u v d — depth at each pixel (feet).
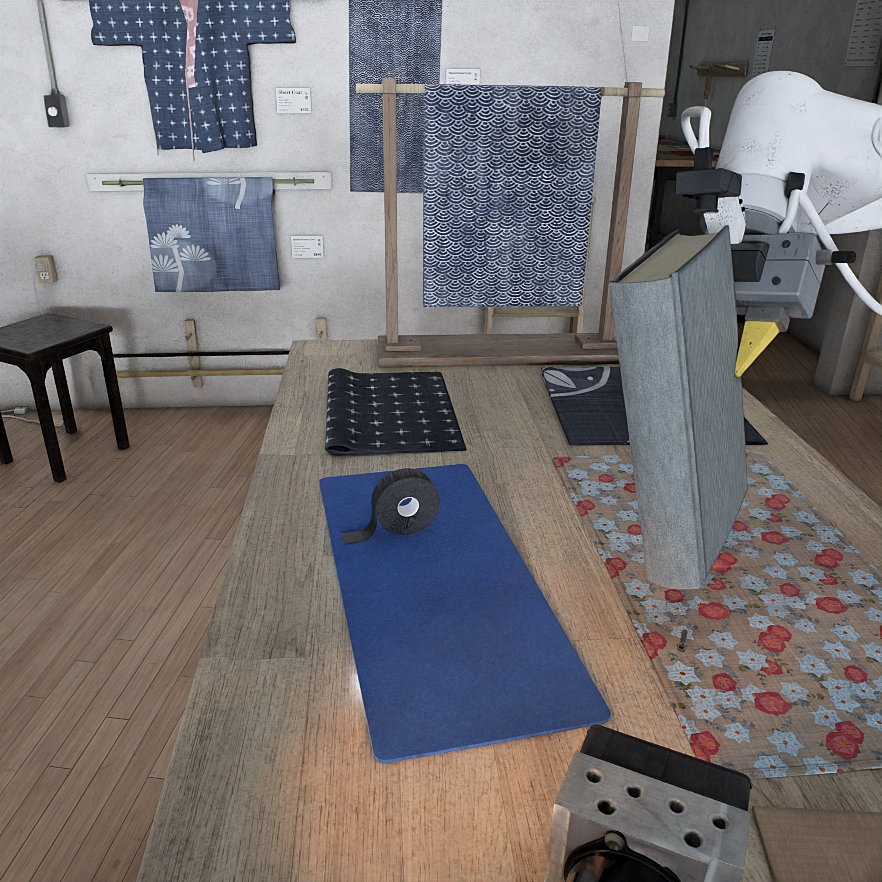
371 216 9.939
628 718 2.306
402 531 3.178
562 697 2.366
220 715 2.298
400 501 3.111
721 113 16.948
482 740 2.209
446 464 3.798
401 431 4.096
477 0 8.906
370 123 9.426
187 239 9.569
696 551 1.686
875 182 1.942
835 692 2.397
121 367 10.594
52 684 5.946
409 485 3.091
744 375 12.339
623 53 9.278
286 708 2.329
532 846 1.914
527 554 3.096
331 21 8.893
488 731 2.240
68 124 9.139
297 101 9.235
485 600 2.802
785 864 1.851
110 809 4.933
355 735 2.237
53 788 5.067
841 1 12.343
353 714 2.311
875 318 10.827
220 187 9.448
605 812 1.641
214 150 9.138
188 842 1.909
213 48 8.754
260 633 2.641
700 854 1.504
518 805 2.025
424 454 3.895
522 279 5.022
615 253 4.990
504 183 4.741
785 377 12.284
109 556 7.546
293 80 9.147
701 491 1.679
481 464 3.803
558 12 9.025
